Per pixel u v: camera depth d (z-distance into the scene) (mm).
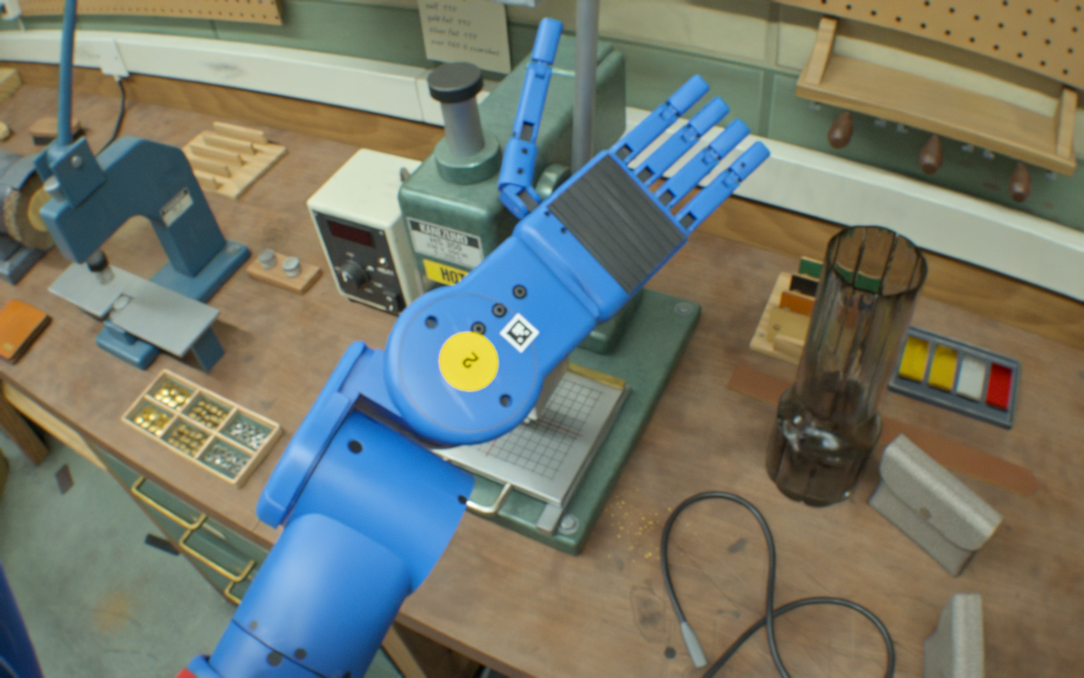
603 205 491
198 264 1037
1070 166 653
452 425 400
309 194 1169
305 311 1008
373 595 392
